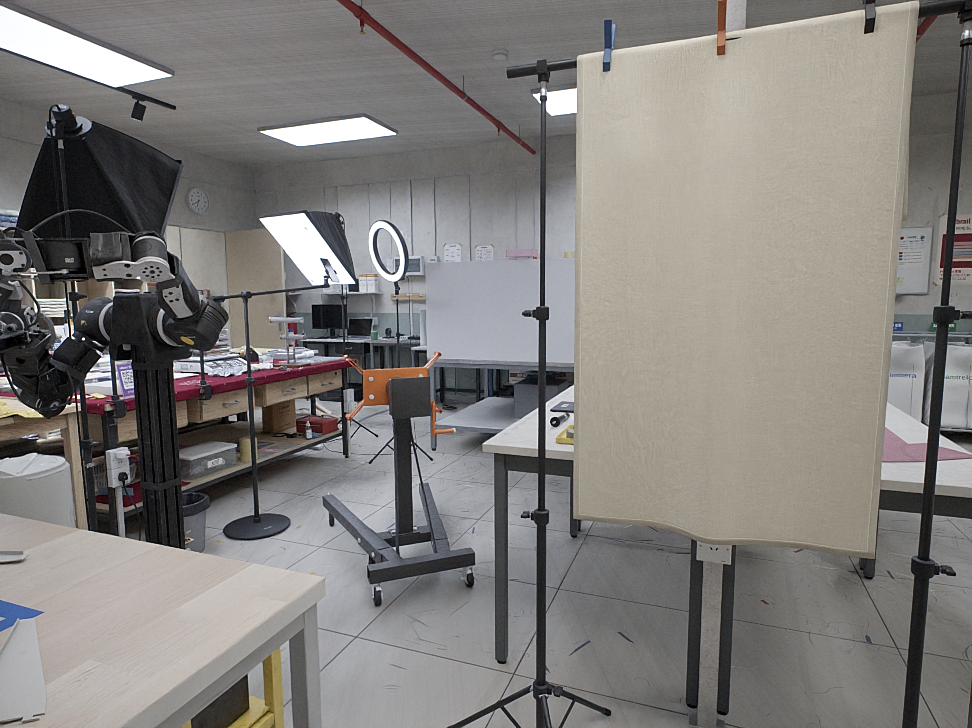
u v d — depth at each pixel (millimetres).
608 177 1314
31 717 609
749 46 1188
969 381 4729
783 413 1243
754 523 1275
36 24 3503
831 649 2039
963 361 4731
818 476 1235
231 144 6385
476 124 5711
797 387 1231
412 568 2395
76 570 948
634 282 1317
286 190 7389
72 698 643
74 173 2167
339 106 5146
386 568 2354
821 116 1161
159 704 642
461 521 3231
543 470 1455
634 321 1329
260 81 4541
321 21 3565
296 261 4729
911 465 1604
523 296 4306
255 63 4194
